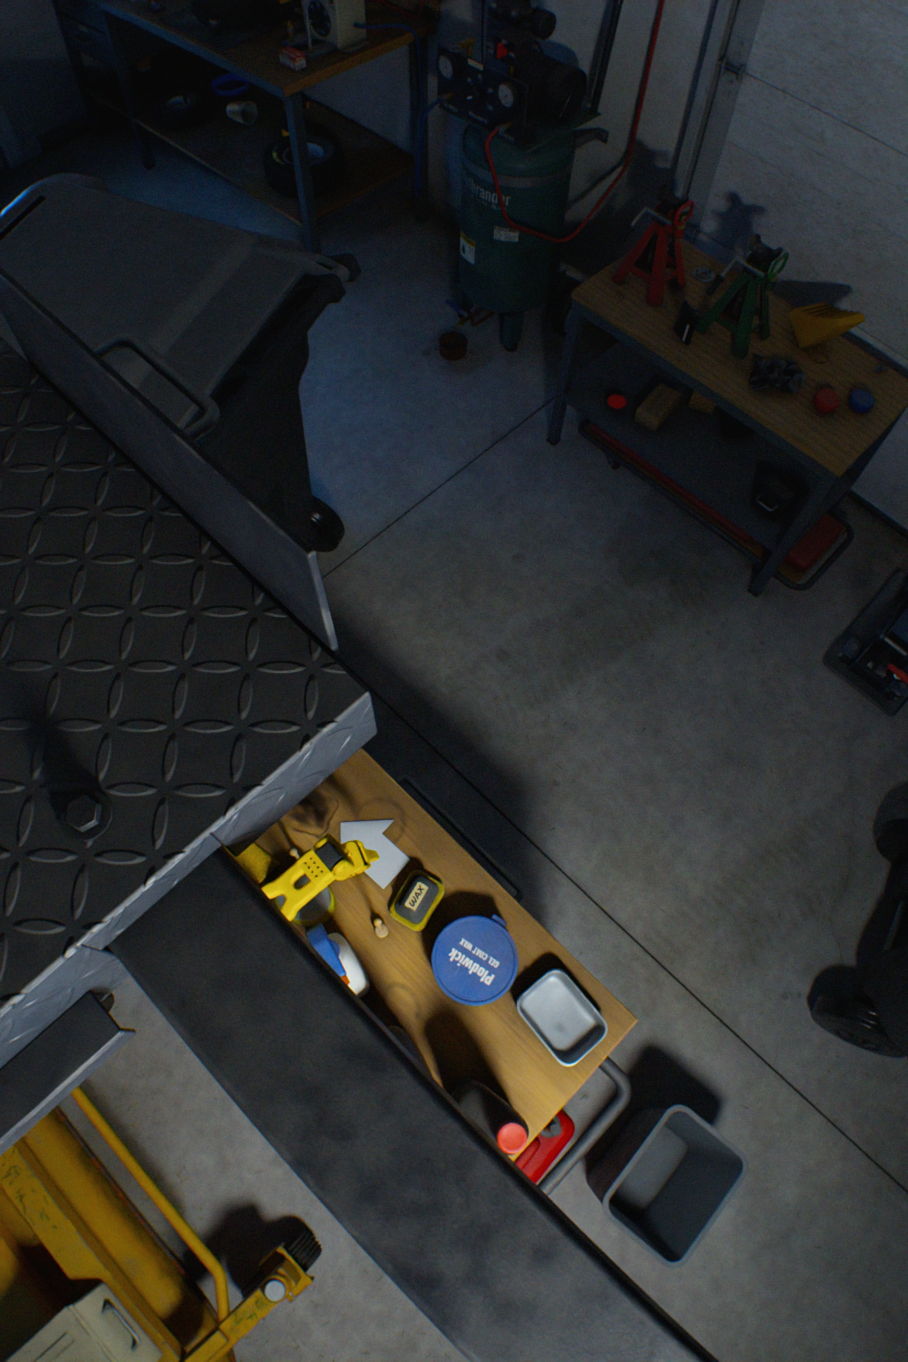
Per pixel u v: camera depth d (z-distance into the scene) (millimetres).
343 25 2519
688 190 2517
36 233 1665
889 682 2417
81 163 3676
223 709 509
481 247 2725
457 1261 408
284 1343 1719
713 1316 1754
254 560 520
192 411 1557
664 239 2157
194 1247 1489
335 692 515
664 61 2254
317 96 3479
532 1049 1263
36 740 497
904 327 2243
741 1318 1751
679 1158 1911
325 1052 454
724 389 2155
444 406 2976
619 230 2835
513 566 2671
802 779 2361
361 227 3438
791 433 2090
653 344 2232
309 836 1408
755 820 2304
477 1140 436
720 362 2200
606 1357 386
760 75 2032
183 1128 1926
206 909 488
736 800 2329
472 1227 415
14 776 486
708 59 2070
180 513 575
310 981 471
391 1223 415
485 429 2931
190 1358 1393
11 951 440
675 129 2394
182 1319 1589
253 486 1967
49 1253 1631
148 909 487
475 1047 1263
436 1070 1247
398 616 2579
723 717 2444
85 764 491
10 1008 432
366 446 2885
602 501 2796
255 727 504
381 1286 1782
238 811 487
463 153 2512
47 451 599
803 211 2229
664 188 2082
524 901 2193
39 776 487
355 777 1457
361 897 1363
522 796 2323
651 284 2259
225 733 502
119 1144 1571
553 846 2261
